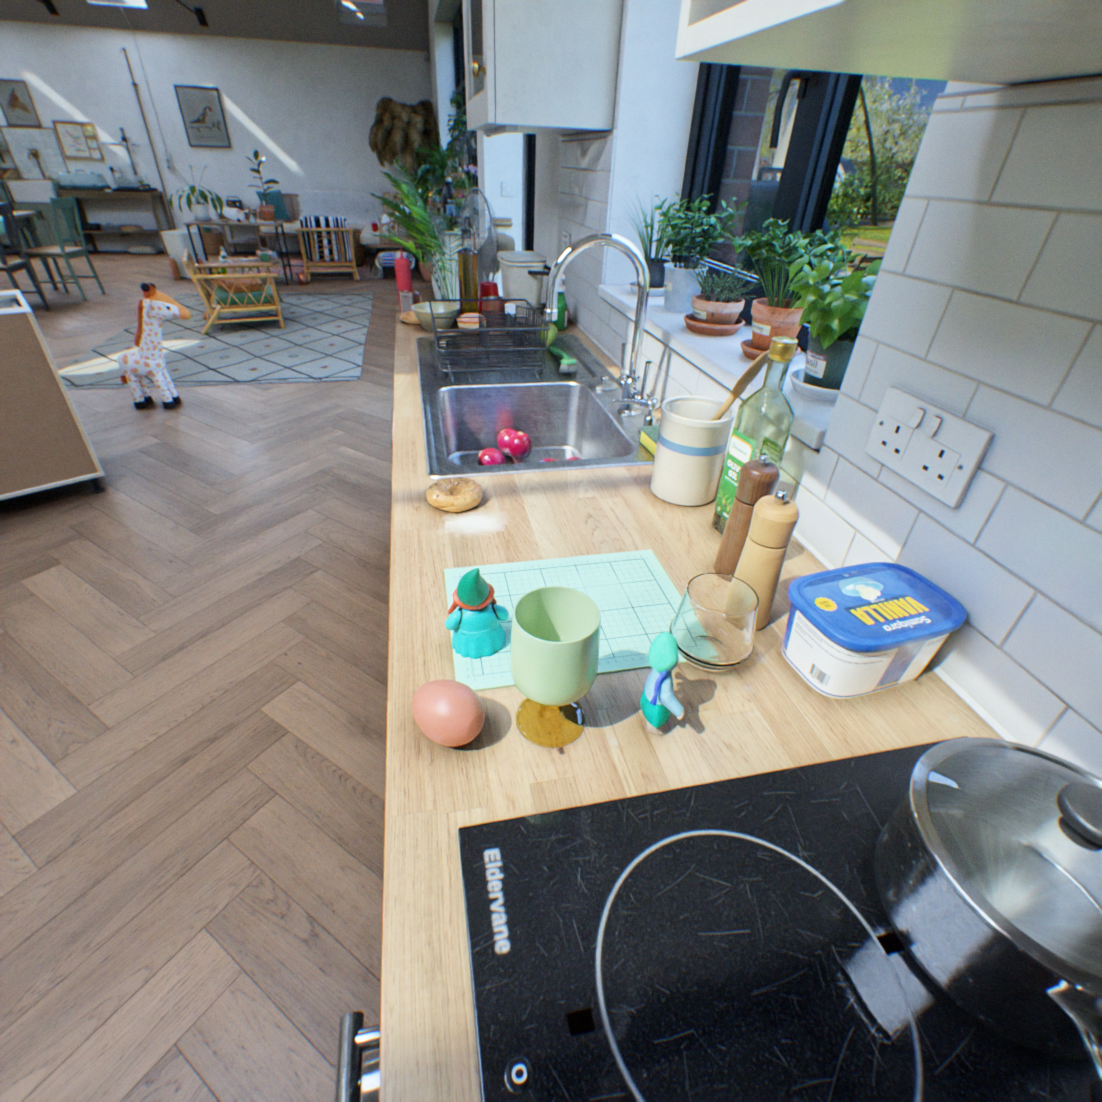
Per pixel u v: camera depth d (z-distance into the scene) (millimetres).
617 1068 354
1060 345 499
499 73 1396
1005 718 579
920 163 618
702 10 440
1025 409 533
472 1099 344
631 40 1385
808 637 610
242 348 4719
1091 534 489
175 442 3198
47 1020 1081
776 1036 369
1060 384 502
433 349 1684
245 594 2130
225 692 1746
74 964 1156
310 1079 1024
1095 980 316
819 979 396
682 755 550
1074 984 317
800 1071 355
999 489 564
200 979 1142
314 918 1239
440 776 522
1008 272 537
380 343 4999
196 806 1440
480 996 382
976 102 553
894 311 669
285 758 1562
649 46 1399
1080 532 497
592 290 1779
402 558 802
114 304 5873
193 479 2850
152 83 7873
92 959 1164
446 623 628
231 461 3028
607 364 1604
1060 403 504
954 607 607
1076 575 503
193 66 7863
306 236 6997
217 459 3042
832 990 391
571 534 868
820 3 305
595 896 436
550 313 1125
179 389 3893
